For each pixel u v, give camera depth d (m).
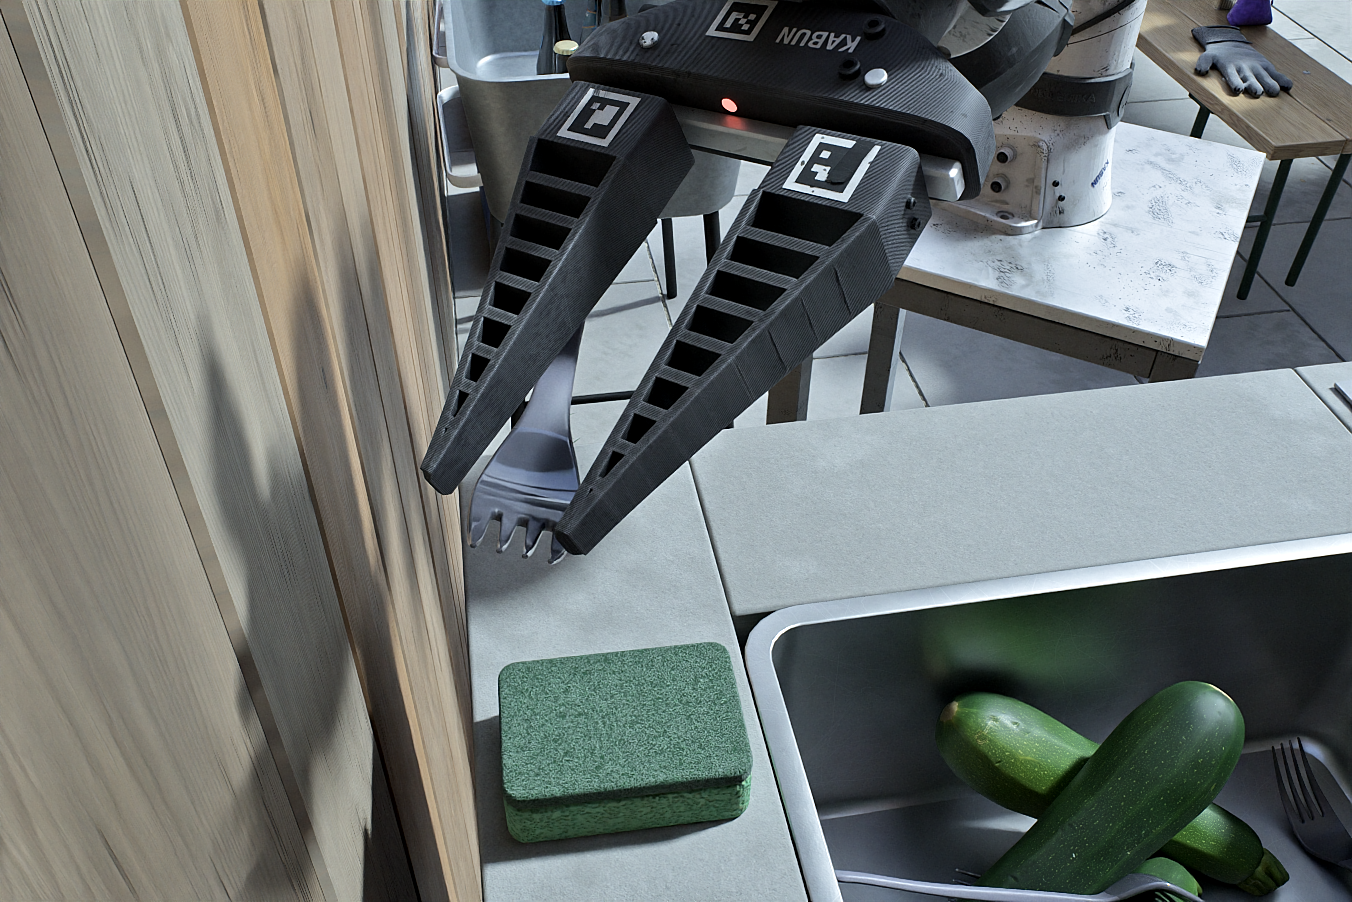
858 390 2.121
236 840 0.303
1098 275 1.068
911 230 0.298
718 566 0.574
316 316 0.538
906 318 2.288
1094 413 0.662
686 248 2.466
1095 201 1.131
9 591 0.186
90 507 0.225
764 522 0.595
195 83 0.349
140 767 0.237
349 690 0.512
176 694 0.266
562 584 0.562
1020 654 0.591
